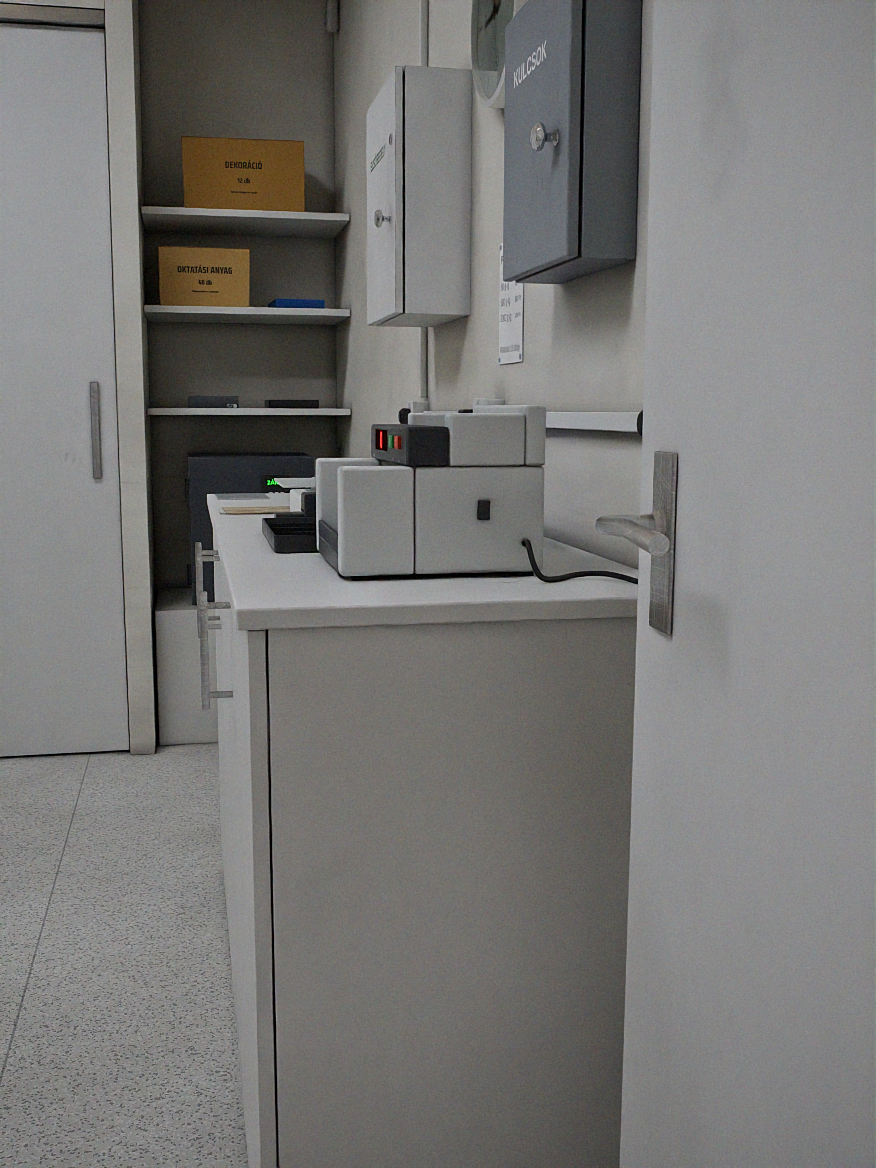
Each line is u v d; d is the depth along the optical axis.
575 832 1.261
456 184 2.237
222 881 2.774
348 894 1.217
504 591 1.256
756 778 0.817
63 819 3.188
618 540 1.528
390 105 2.237
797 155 0.737
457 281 2.265
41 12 3.410
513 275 1.650
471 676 1.210
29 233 3.526
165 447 4.247
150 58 4.042
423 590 1.261
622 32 1.394
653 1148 1.030
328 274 4.278
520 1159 1.307
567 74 1.396
